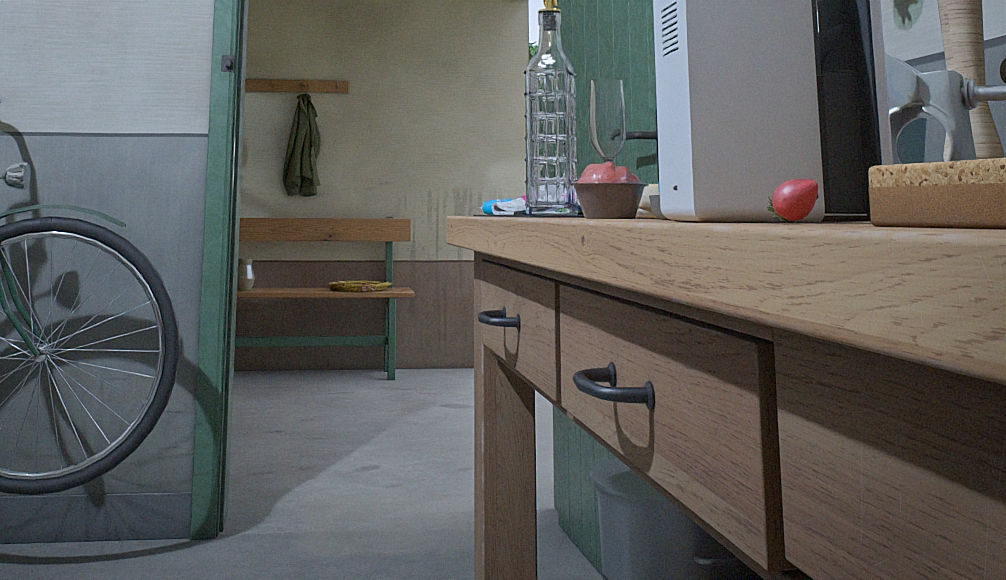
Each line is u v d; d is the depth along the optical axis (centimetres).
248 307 577.9
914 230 37.7
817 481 49.1
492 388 148.8
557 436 293.2
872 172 48.8
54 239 289.3
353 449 384.2
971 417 37.8
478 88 616.0
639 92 232.3
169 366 254.5
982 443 37.1
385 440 399.7
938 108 73.6
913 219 46.0
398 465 360.3
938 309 33.5
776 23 65.6
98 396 283.0
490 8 626.0
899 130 79.5
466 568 256.4
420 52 616.0
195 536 277.7
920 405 40.9
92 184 293.2
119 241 258.4
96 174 293.8
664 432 70.2
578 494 270.6
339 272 587.0
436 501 315.7
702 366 63.6
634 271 65.8
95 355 284.9
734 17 65.5
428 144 606.3
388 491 326.7
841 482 46.9
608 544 173.0
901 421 42.2
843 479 46.7
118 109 297.9
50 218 257.8
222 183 295.8
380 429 419.8
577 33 285.3
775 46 65.3
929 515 40.2
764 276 46.6
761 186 63.6
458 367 584.8
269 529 287.1
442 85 613.8
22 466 277.6
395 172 601.1
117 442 250.7
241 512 303.2
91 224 259.0
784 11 65.8
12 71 296.5
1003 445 36.0
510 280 127.7
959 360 32.3
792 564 54.1
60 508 276.3
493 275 140.1
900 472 42.2
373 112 606.1
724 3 65.6
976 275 31.6
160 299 257.2
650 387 72.7
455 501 315.8
